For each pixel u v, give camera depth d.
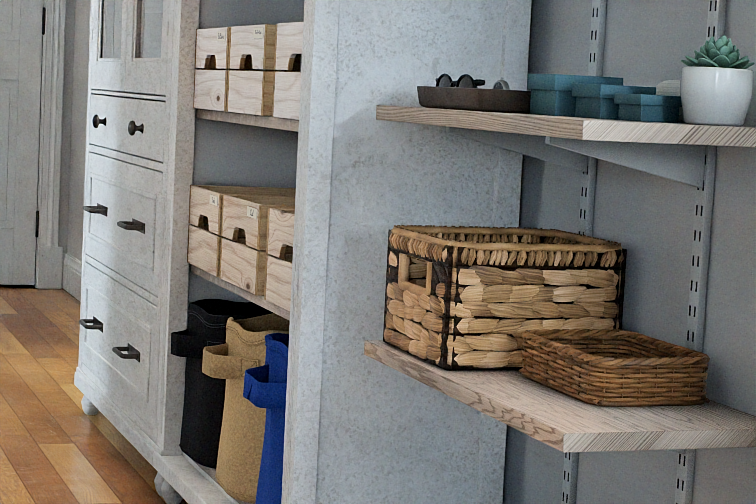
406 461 2.568
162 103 3.349
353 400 2.528
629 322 2.324
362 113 2.485
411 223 2.530
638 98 1.977
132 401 3.572
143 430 3.475
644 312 2.285
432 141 2.528
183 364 3.292
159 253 3.355
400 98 2.503
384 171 2.507
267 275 2.749
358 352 2.522
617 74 2.368
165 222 3.310
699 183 2.120
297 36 2.613
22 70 6.465
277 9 3.295
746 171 2.054
